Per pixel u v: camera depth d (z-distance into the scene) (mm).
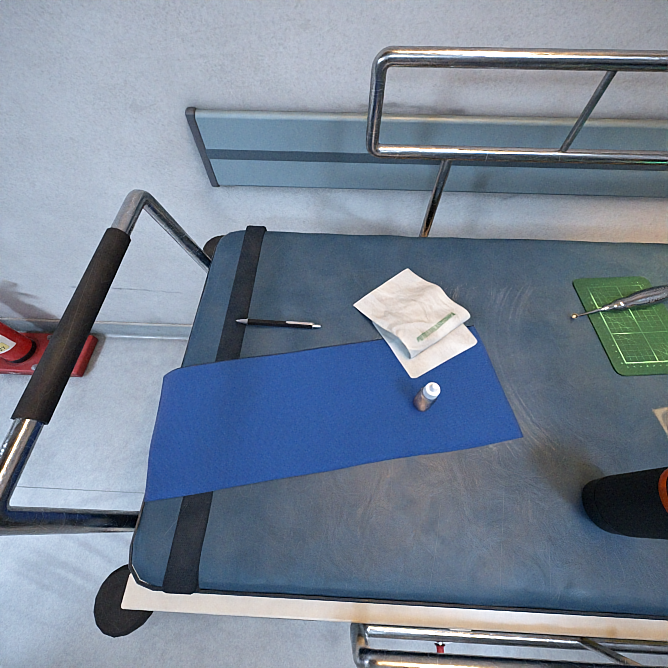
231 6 483
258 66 546
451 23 488
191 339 531
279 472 429
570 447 447
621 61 427
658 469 334
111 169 726
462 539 398
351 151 643
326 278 583
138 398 1288
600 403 475
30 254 988
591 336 527
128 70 560
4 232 911
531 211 772
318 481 428
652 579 379
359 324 538
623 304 529
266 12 487
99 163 714
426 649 938
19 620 971
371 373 495
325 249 616
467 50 429
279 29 503
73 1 486
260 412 468
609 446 447
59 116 631
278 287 574
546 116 593
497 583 377
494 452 444
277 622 967
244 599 434
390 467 435
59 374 362
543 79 544
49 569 1029
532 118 585
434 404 472
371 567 386
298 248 616
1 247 966
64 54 544
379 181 697
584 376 495
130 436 1220
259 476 427
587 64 431
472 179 683
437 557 390
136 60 547
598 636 416
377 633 459
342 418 463
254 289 572
